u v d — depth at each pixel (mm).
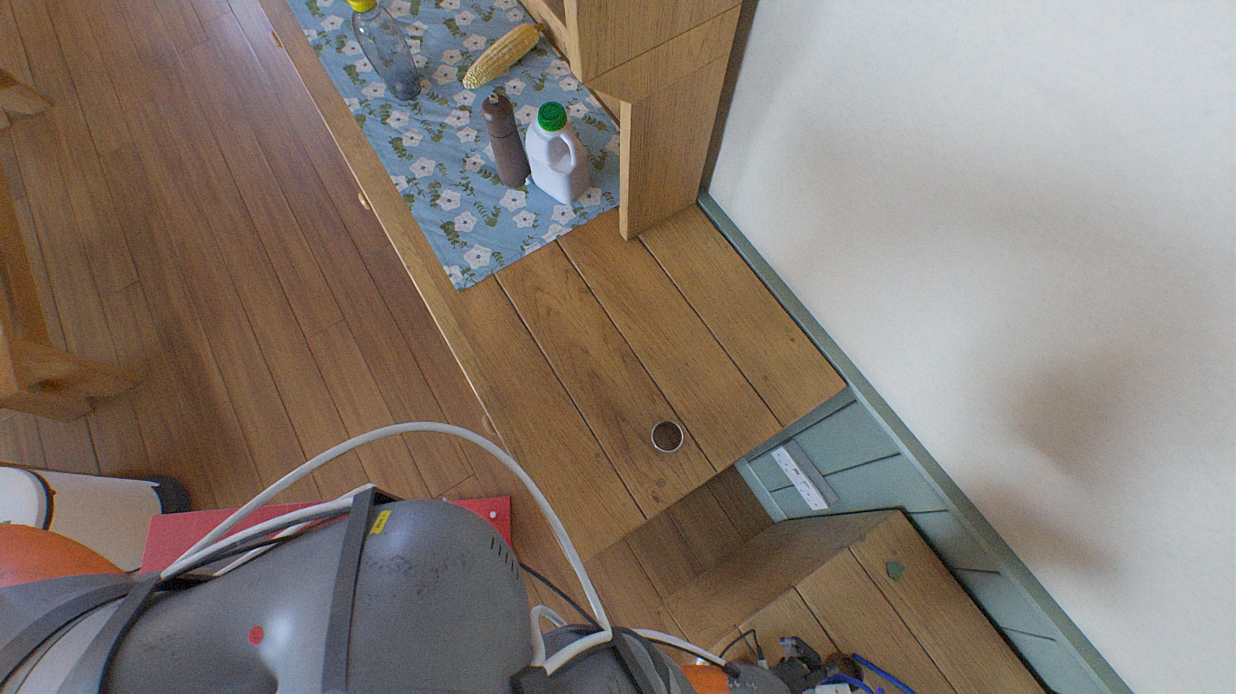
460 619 277
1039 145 408
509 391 798
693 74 618
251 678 303
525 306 847
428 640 266
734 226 879
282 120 2175
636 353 812
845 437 915
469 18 1077
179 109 2218
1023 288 483
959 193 489
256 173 2085
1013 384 549
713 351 808
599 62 523
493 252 882
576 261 872
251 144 2137
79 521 1324
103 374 1665
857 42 500
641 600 1500
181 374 1799
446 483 1637
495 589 301
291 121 2171
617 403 785
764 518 1564
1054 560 633
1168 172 348
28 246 2005
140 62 2324
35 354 1475
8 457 1720
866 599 815
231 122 2182
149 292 1915
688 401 782
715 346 810
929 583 819
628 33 513
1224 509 429
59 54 2360
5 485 1248
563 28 511
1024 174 429
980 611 804
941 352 616
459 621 276
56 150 2166
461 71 1027
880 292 654
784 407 773
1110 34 337
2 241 1733
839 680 737
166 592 365
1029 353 513
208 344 1834
